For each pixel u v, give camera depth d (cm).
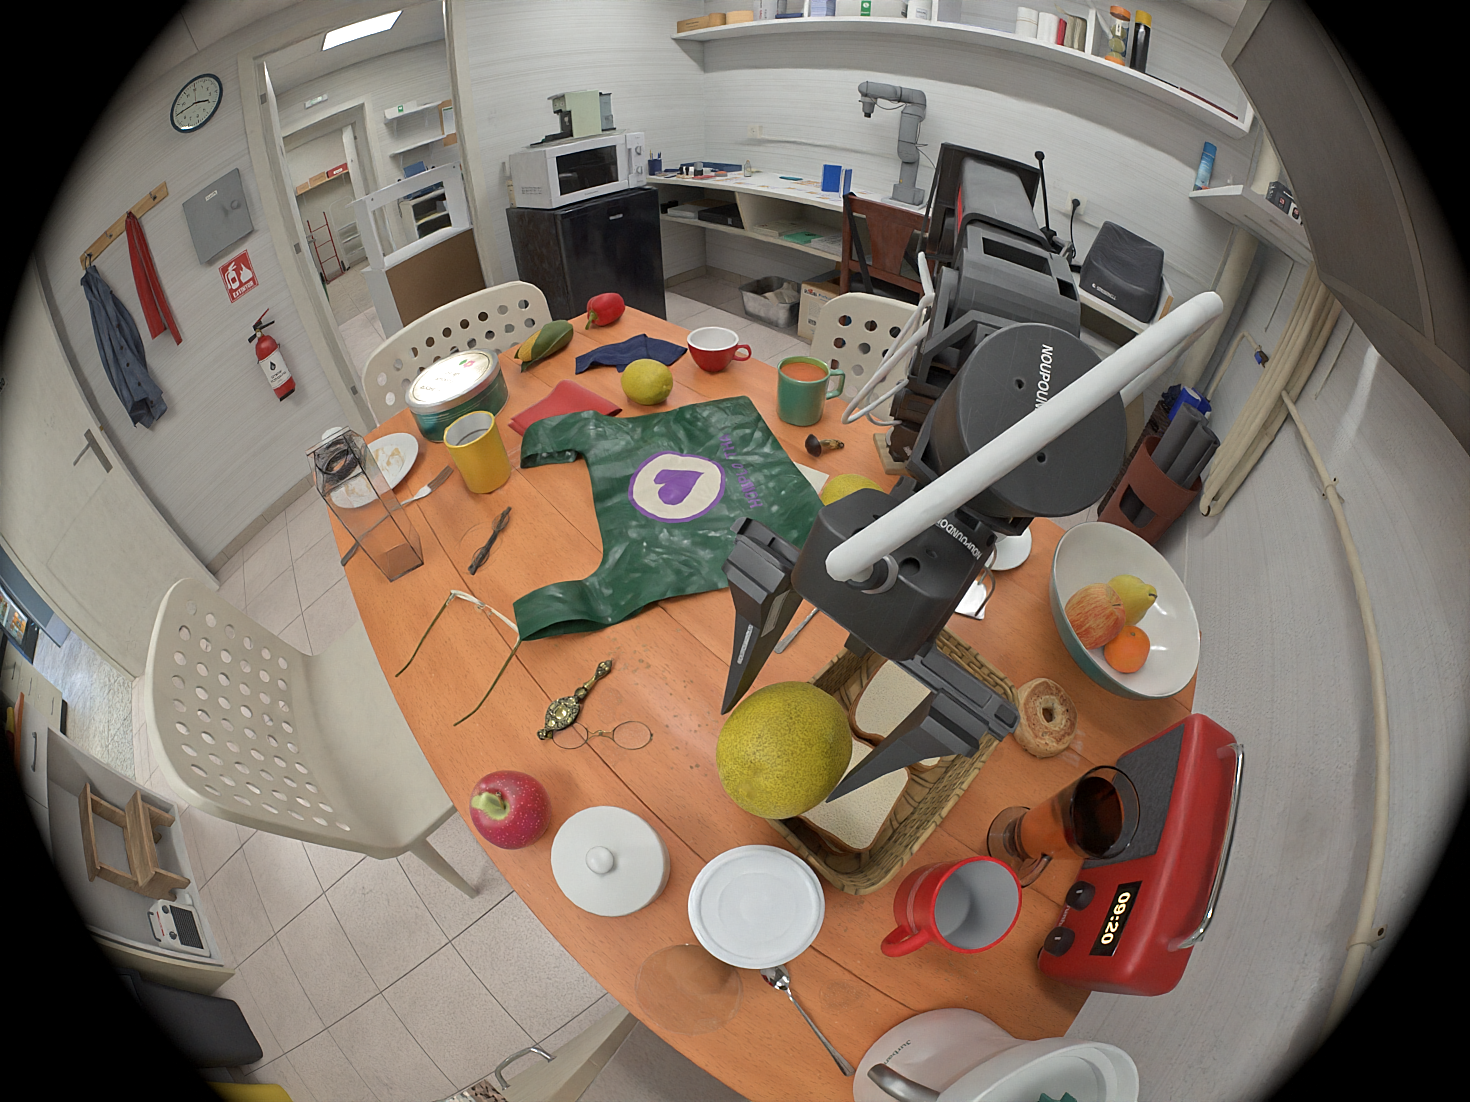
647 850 30.6
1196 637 39.8
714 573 55.5
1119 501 128.9
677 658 48.9
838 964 29.3
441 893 78.9
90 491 50.0
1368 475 27.7
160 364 74.8
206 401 103.4
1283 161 22.5
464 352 77.4
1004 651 49.3
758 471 66.3
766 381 82.5
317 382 150.8
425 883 79.6
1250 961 13.6
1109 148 107.7
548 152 130.8
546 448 66.4
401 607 50.8
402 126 241.6
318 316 137.5
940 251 37.1
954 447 14.3
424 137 266.2
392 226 300.5
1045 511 12.6
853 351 91.6
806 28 142.0
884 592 12.5
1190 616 42.1
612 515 60.6
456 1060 47.4
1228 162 71.3
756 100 196.1
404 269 180.5
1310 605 38.4
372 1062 36.8
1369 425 27.8
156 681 26.4
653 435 70.4
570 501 63.0
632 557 55.5
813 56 158.7
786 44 160.3
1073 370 12.1
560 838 30.6
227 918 45.8
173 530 104.7
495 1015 59.9
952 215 33.8
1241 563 69.0
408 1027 49.9
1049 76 102.5
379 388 77.7
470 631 49.5
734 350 80.8
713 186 195.0
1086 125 107.8
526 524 60.3
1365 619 21.0
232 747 86.5
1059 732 39.7
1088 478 12.2
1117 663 43.2
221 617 46.6
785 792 21.1
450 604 51.7
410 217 281.8
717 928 22.2
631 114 191.1
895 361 31.4
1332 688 26.1
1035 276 17.4
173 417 90.0
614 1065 24.1
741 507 62.1
